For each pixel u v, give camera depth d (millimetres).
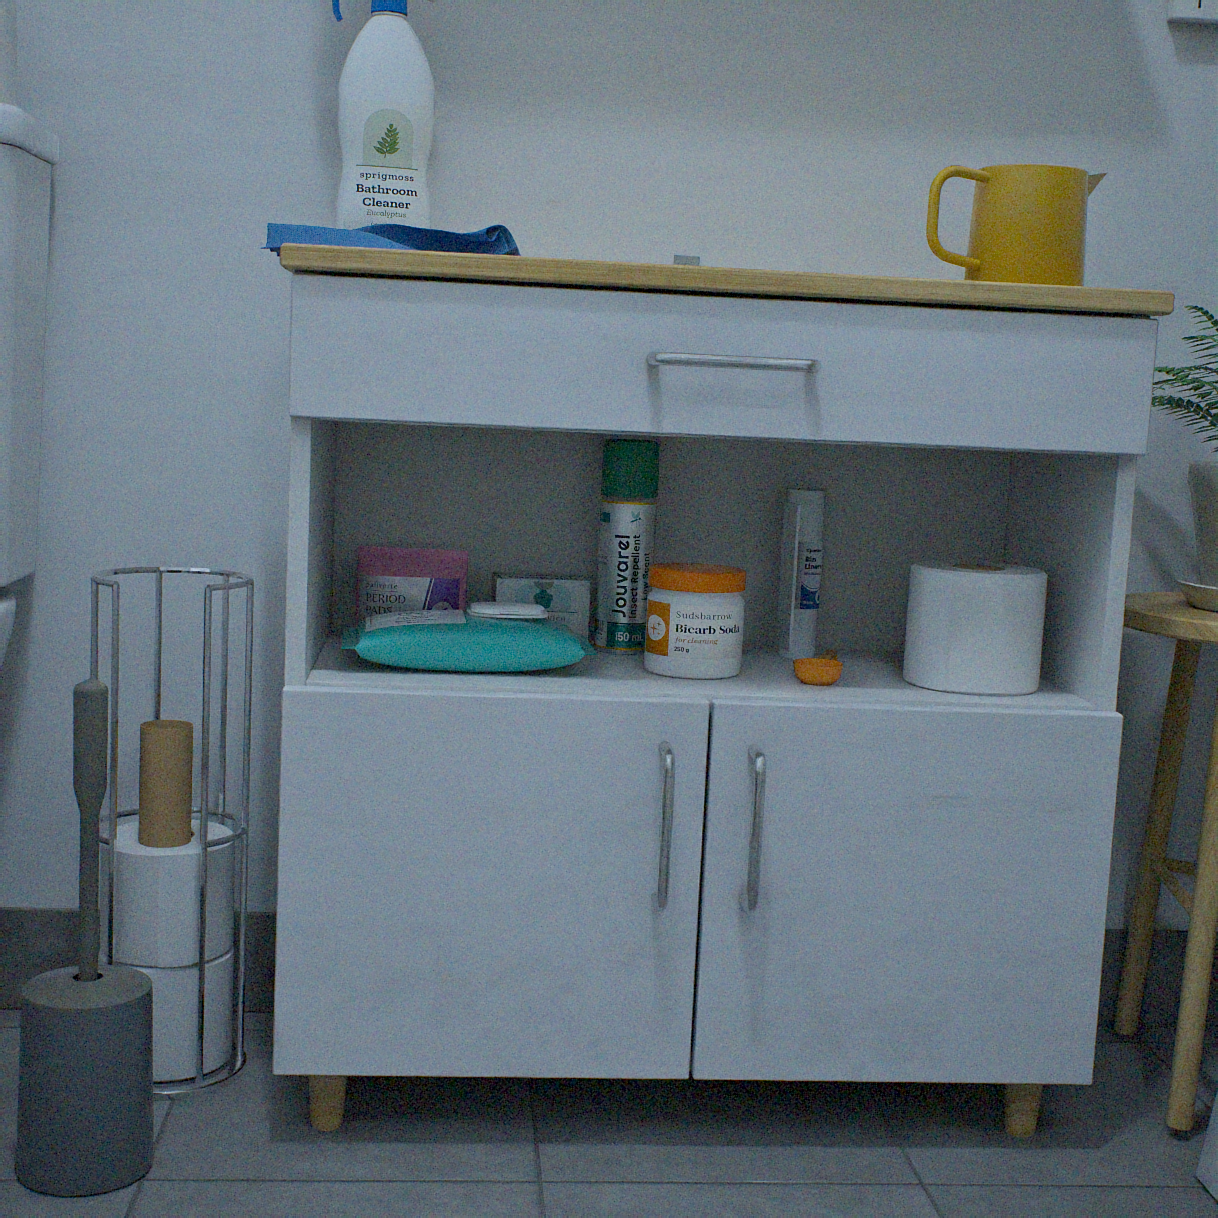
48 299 1536
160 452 1561
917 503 1603
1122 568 1358
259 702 1599
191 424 1561
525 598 1522
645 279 1271
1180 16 1565
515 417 1284
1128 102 1594
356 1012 1335
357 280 1262
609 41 1547
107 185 1527
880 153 1581
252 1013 1628
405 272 1257
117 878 1424
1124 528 1354
